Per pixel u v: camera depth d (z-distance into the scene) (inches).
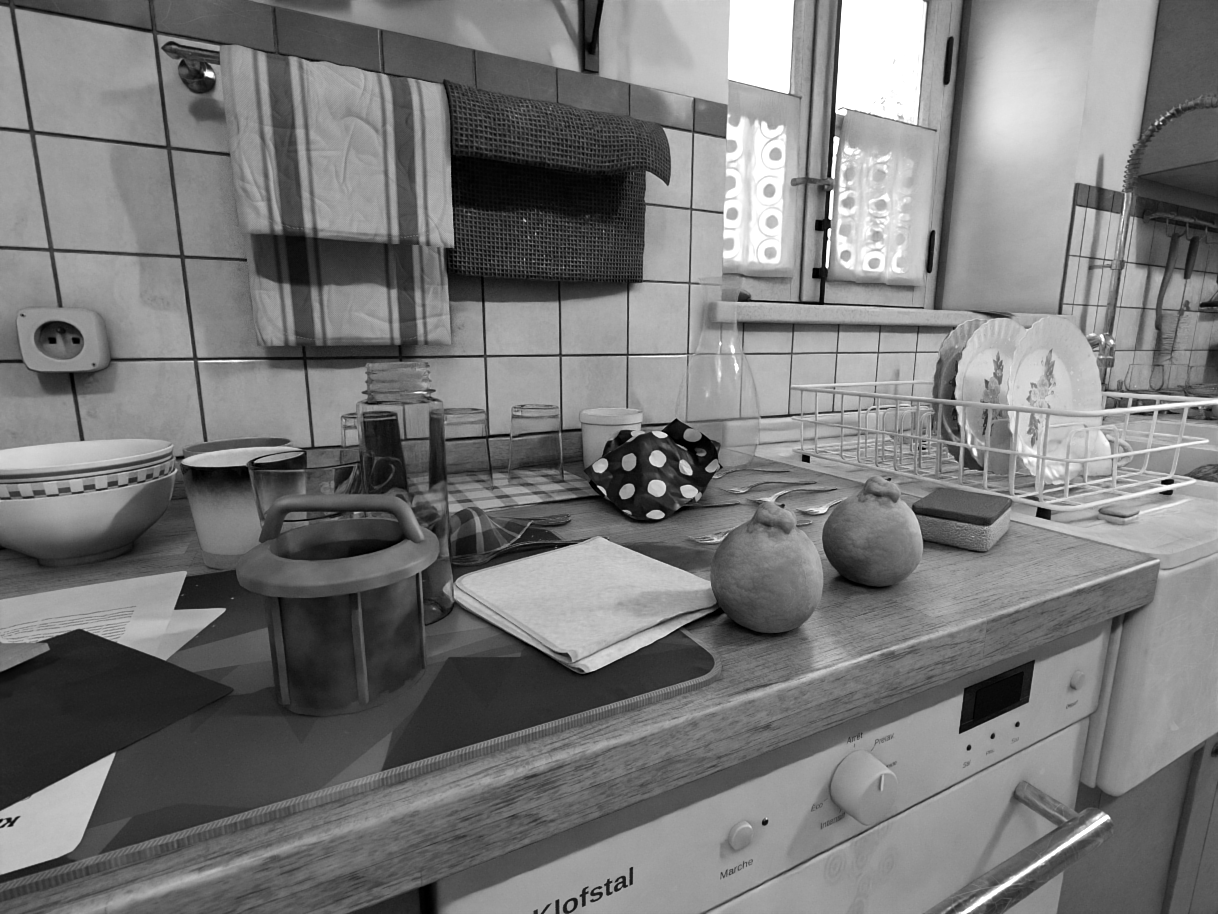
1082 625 17.92
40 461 20.69
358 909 9.05
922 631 14.72
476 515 19.40
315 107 24.22
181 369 26.62
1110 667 21.34
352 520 13.19
